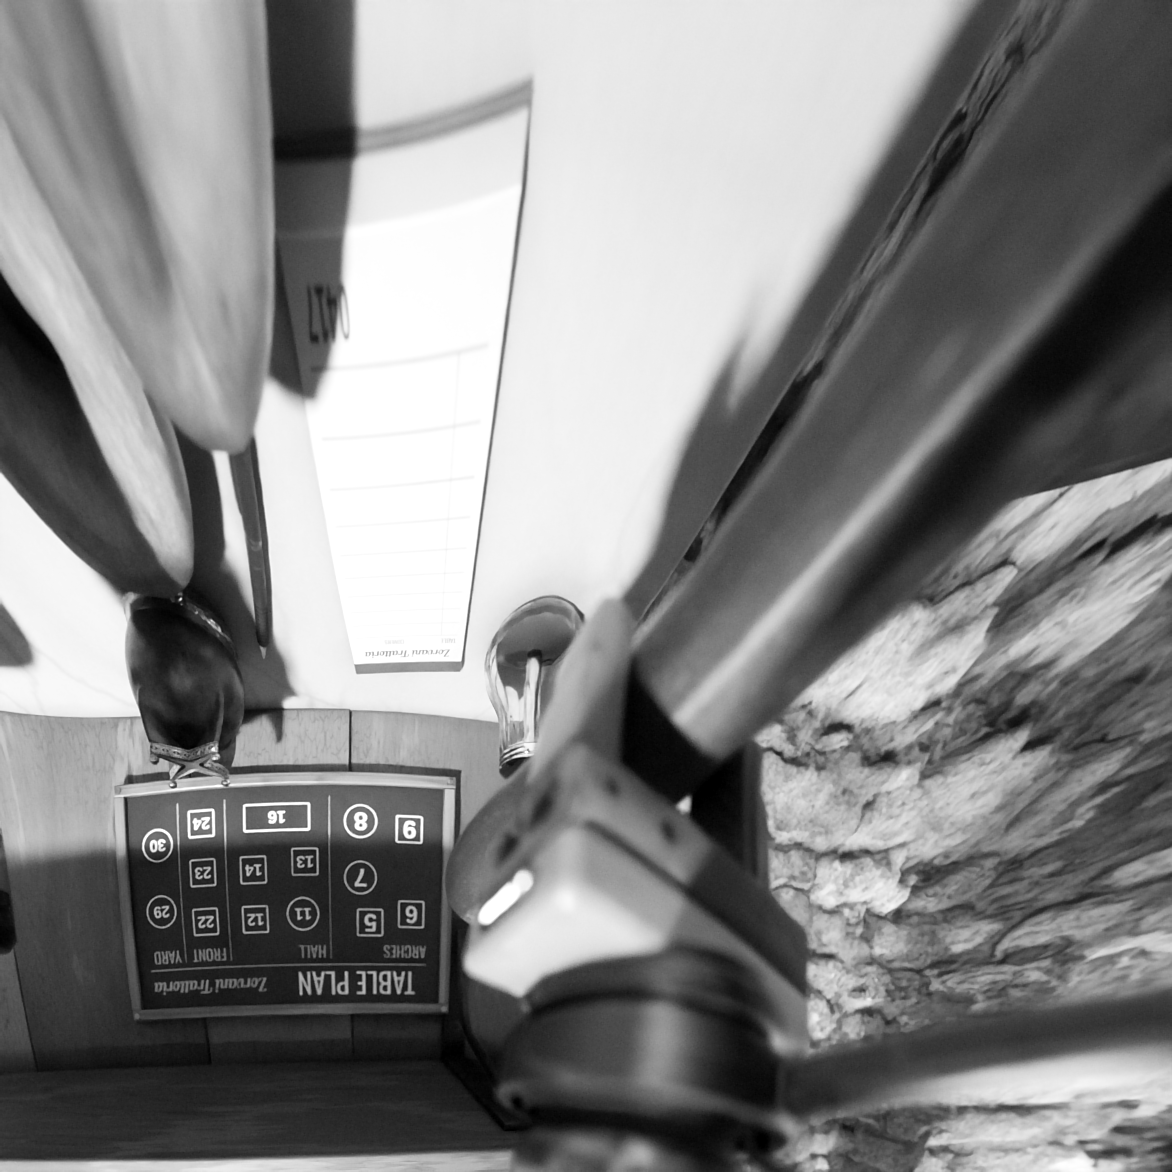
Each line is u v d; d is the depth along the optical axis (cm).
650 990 5.7
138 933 37.9
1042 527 40.7
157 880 36.4
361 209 13.3
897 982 58.0
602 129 13.2
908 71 13.8
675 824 6.2
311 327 14.3
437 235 13.4
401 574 19.6
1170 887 46.4
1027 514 39.9
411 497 16.9
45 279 13.1
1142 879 47.4
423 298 13.9
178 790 33.3
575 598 21.3
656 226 14.0
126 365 14.0
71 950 38.3
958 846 52.3
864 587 5.8
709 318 15.1
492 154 13.0
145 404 14.4
